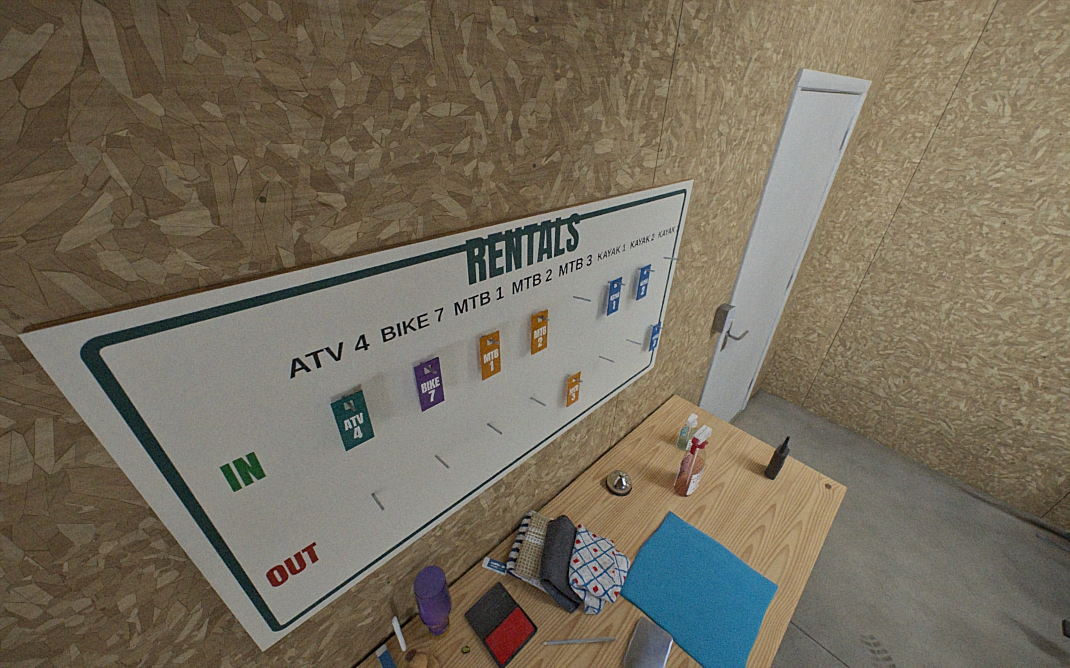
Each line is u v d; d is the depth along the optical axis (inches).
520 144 24.90
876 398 101.55
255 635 24.48
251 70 15.00
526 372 33.52
